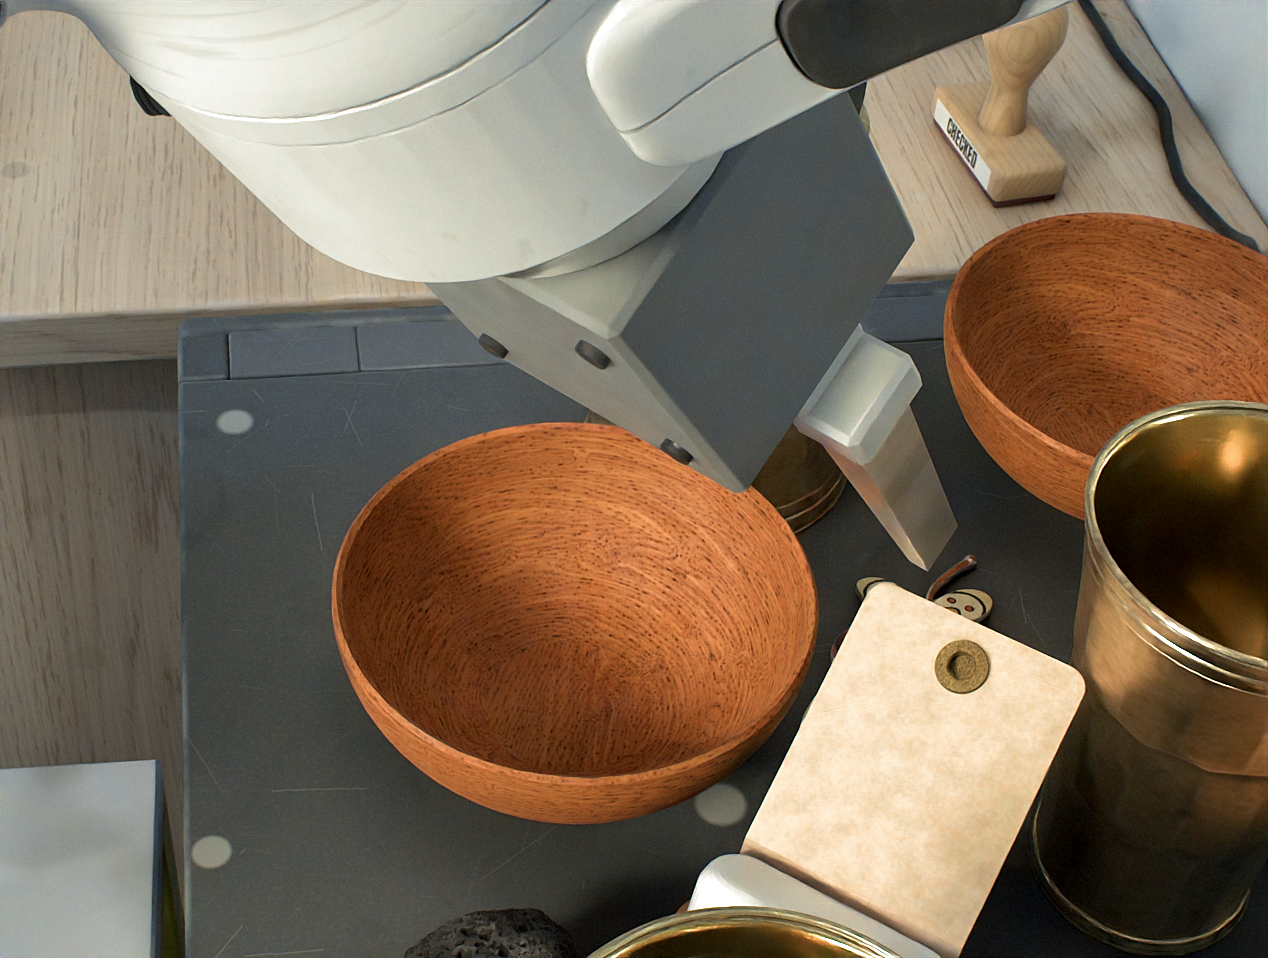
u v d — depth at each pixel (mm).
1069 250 627
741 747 470
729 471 354
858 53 264
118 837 698
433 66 238
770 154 314
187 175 746
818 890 455
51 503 760
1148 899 482
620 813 470
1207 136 810
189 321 641
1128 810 461
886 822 454
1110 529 462
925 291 678
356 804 513
